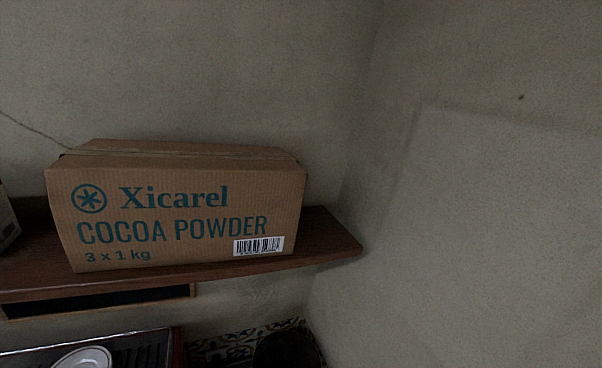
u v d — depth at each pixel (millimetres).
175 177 307
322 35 483
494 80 298
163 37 372
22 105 325
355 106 597
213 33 402
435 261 395
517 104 273
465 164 347
